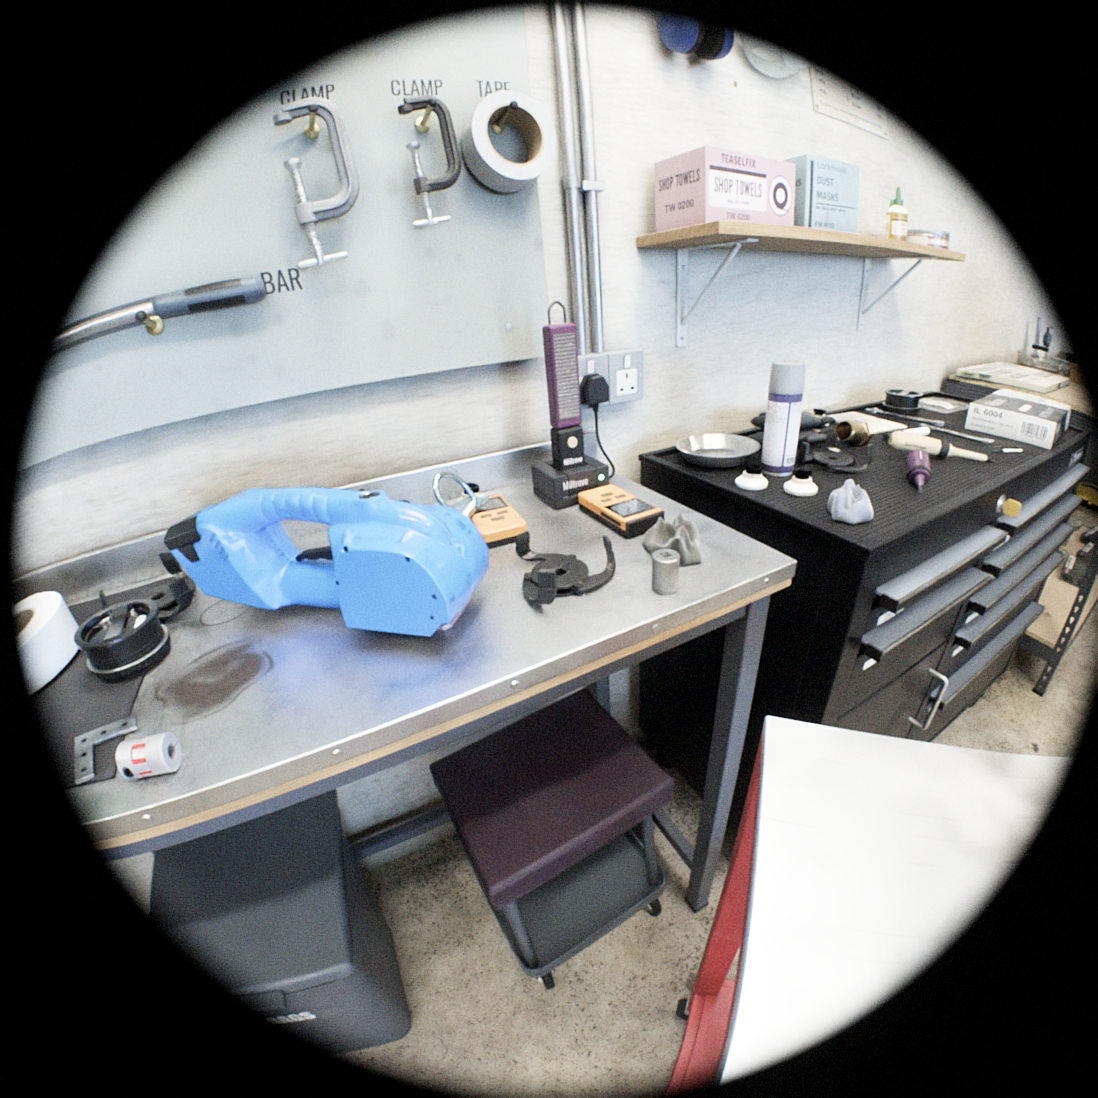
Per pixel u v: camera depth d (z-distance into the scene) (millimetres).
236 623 505
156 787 314
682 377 929
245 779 327
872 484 709
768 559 541
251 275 535
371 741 366
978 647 965
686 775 1079
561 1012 798
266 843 679
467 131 544
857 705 718
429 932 943
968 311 1320
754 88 741
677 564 481
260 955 529
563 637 446
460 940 927
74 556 576
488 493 797
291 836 691
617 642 449
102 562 578
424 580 403
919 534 579
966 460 781
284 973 511
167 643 455
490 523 627
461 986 846
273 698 398
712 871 876
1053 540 944
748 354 982
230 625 502
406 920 966
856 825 304
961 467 754
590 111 636
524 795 782
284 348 586
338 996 570
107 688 410
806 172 709
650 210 763
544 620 471
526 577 521
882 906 254
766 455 759
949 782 319
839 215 765
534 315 719
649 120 696
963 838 279
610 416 890
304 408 655
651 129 704
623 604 485
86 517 569
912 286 1146
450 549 429
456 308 664
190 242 488
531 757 849
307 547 665
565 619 470
